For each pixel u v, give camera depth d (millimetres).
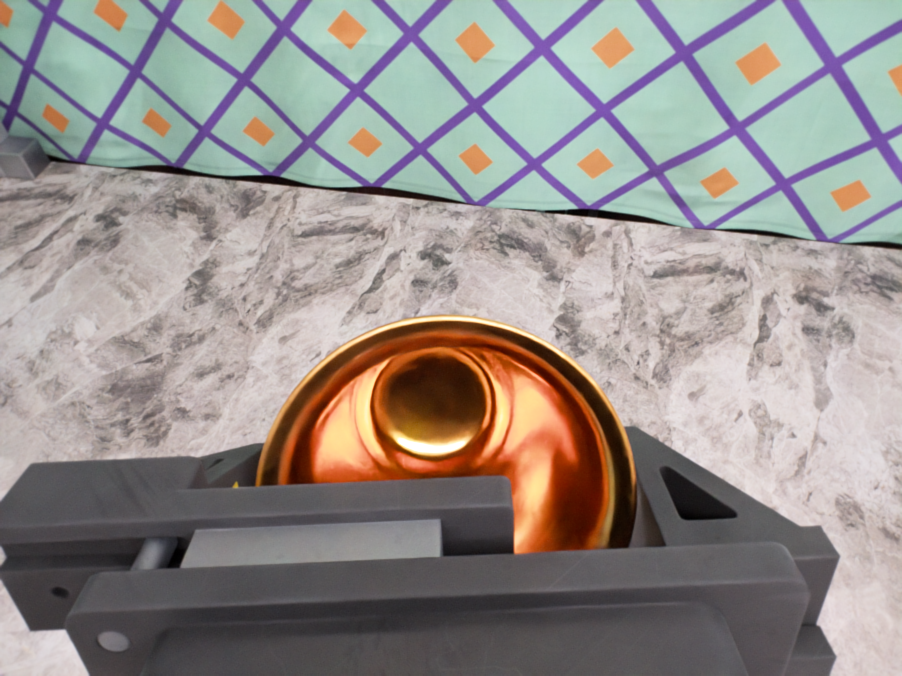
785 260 692
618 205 741
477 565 98
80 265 712
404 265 701
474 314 654
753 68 588
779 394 585
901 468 536
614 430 148
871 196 661
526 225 737
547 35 604
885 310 645
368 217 752
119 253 723
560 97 648
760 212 707
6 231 751
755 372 601
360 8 627
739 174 672
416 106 693
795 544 130
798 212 696
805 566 129
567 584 94
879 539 499
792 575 94
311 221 750
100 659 99
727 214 711
